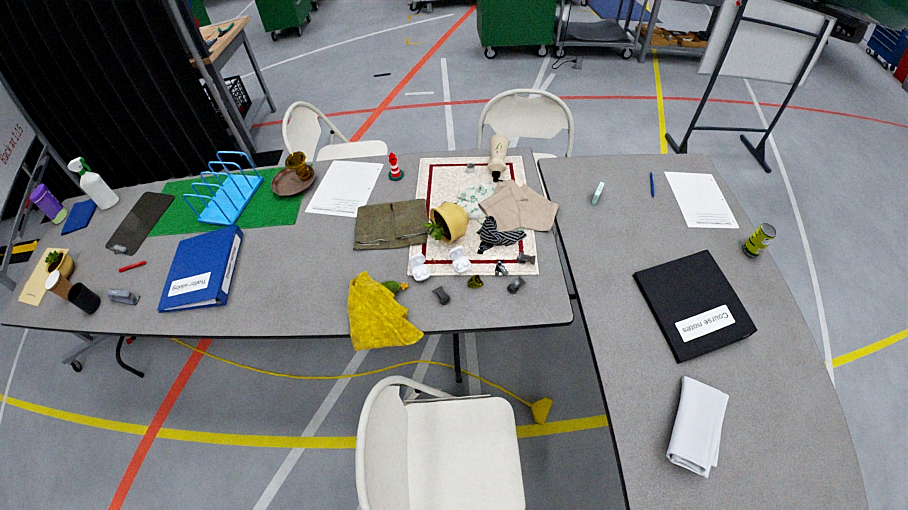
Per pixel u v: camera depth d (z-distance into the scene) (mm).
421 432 1091
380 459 841
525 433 1469
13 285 1100
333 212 1248
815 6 3285
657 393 848
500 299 1029
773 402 796
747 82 3212
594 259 1096
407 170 1360
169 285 1067
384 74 3278
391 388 955
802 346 877
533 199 1238
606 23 3391
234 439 1457
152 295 1067
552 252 1117
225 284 1054
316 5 4583
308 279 1089
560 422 1487
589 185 1283
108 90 1827
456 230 1075
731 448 745
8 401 1424
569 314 992
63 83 1677
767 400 802
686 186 1271
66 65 1571
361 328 953
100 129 1995
